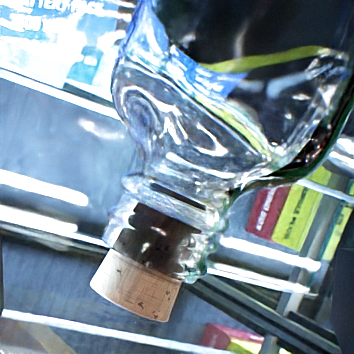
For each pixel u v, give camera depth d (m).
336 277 0.105
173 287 0.136
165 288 0.134
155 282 0.133
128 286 0.134
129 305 0.133
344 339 0.102
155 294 0.134
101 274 0.137
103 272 0.137
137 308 0.133
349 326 0.100
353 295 0.099
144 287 0.133
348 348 0.100
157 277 0.133
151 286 0.133
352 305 0.099
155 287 0.134
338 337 0.104
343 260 0.103
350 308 0.100
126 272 0.134
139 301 0.133
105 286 0.136
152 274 0.133
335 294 0.106
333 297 0.107
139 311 0.134
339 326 0.104
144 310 0.134
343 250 0.103
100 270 0.138
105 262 0.138
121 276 0.134
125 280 0.134
